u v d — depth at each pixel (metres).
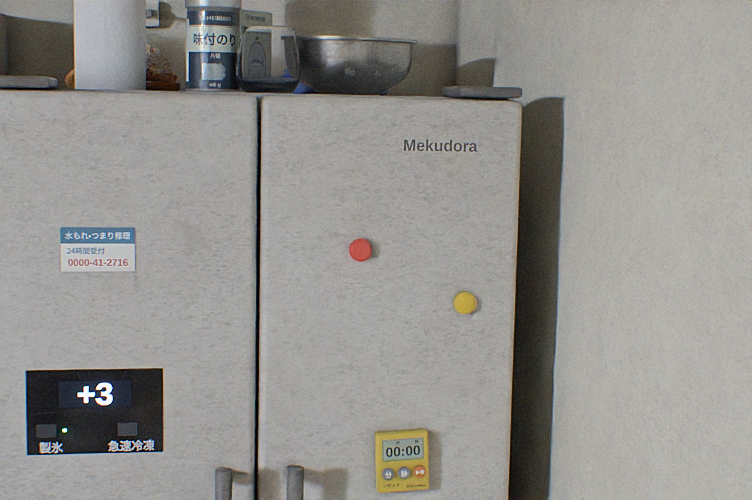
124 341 1.519
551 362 1.702
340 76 1.779
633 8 1.398
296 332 1.553
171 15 2.187
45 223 1.485
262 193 1.528
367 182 1.544
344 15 2.237
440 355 1.588
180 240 1.514
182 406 1.541
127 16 1.736
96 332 1.512
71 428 1.520
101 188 1.491
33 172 1.475
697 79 1.227
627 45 1.417
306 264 1.544
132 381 1.525
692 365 1.238
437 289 1.576
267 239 1.533
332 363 1.566
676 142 1.278
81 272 1.500
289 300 1.546
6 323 1.493
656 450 1.331
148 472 1.545
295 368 1.559
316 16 2.229
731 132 1.152
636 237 1.389
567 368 1.633
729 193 1.156
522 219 1.845
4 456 1.513
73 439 1.522
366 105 1.531
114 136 1.485
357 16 2.241
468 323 1.589
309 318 1.553
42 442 1.516
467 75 2.192
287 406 1.563
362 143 1.536
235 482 1.565
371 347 1.572
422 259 1.568
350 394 1.575
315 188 1.534
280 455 1.570
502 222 1.579
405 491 1.604
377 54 1.773
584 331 1.565
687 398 1.250
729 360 1.156
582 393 1.573
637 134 1.386
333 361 1.566
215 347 1.538
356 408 1.579
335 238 1.546
